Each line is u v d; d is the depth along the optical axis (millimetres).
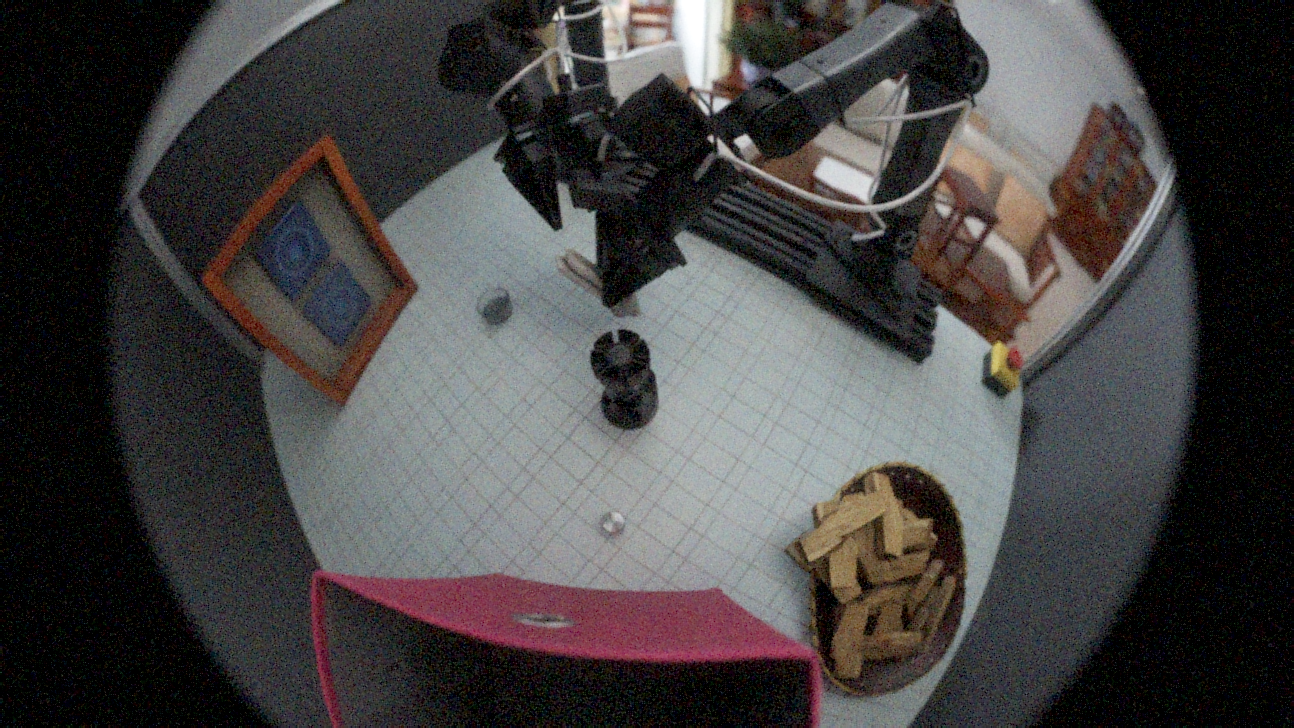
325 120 428
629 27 2905
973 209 887
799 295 548
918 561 252
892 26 177
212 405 235
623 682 257
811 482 392
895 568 267
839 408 443
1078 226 1840
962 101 209
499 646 271
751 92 280
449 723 134
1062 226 2087
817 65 235
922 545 246
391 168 658
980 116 2335
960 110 230
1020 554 223
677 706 236
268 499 274
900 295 466
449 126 732
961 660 182
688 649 107
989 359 441
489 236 643
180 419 132
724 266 582
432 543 347
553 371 485
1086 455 178
